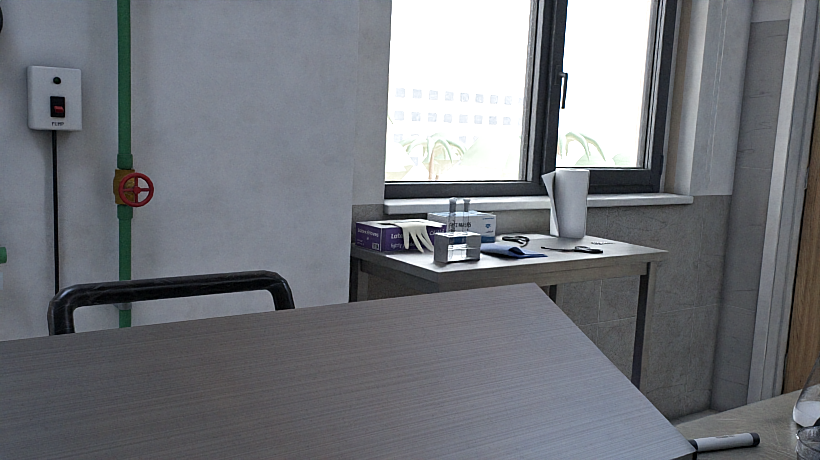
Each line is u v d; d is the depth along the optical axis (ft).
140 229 5.640
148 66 5.515
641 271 8.010
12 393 0.819
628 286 10.221
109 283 1.112
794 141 10.595
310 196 6.390
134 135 5.525
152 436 0.828
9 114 5.063
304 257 6.437
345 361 1.019
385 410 0.968
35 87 4.993
